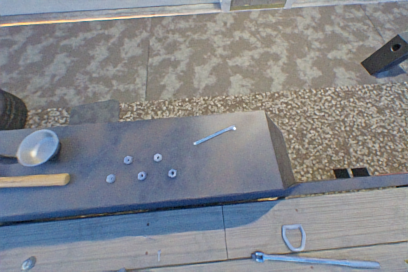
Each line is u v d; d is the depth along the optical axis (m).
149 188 0.431
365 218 0.594
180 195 0.424
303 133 1.303
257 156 0.462
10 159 0.435
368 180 0.678
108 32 1.755
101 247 0.564
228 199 0.653
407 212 0.601
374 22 1.793
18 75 1.540
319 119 1.349
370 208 0.606
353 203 0.613
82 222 0.593
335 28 1.760
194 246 0.564
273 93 1.448
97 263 0.547
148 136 0.487
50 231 0.583
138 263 0.546
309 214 0.600
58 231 0.583
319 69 1.548
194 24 1.796
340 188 0.667
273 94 1.444
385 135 1.293
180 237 0.574
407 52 1.253
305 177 1.174
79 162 0.458
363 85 1.476
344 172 0.712
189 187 0.432
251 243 0.567
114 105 1.373
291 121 1.343
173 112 1.381
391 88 1.462
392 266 0.540
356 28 1.758
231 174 0.444
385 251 0.555
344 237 0.572
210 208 0.609
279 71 1.541
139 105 1.409
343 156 1.231
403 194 0.624
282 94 1.444
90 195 0.425
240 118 0.508
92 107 1.365
